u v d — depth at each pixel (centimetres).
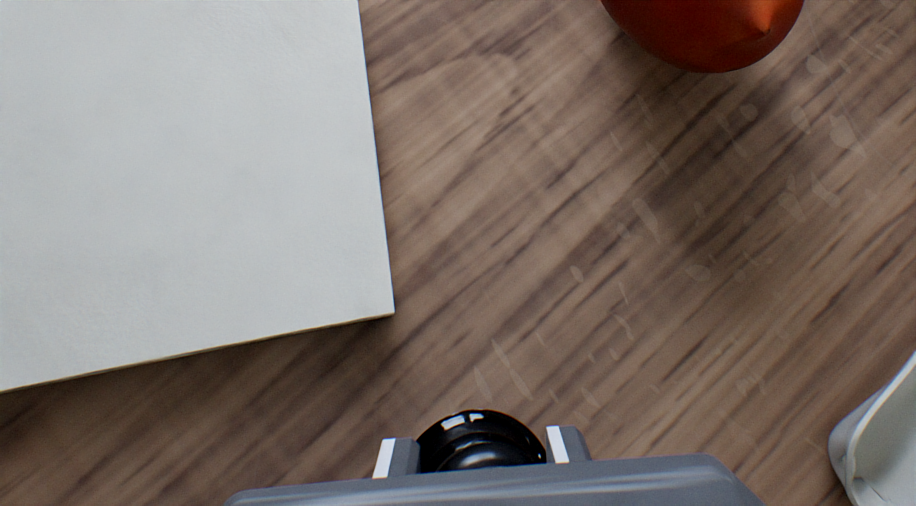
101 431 27.0
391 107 30.9
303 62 29.7
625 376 29.8
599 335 30.0
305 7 30.2
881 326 31.7
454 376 28.9
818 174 32.8
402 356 28.8
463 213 30.3
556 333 29.8
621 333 30.1
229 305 27.4
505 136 31.3
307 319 27.6
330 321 27.7
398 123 30.8
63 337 26.5
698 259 31.2
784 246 31.9
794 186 32.5
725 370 30.4
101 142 28.0
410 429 28.3
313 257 28.1
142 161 28.1
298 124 29.1
